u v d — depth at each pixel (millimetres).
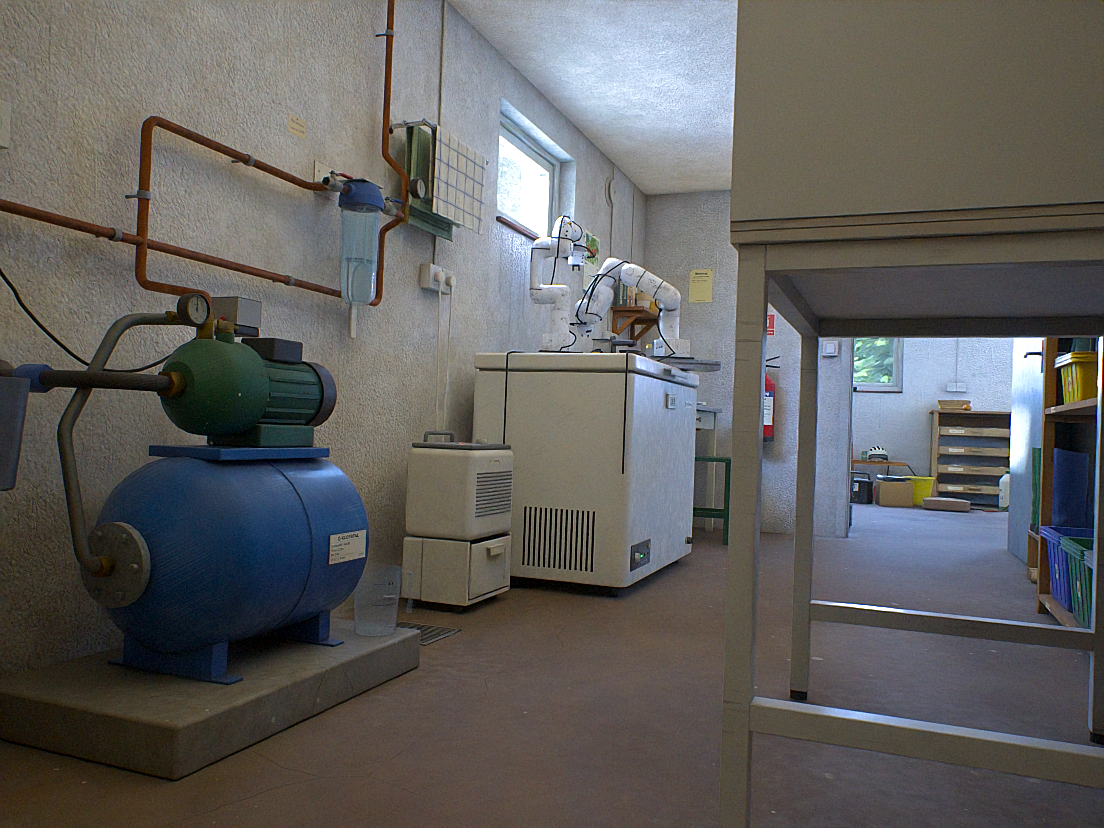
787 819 1329
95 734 1439
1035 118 1064
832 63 1155
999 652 2452
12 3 1626
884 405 8965
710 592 3210
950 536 5456
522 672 2070
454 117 3224
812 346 1945
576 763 1519
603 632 2510
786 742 1664
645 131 4438
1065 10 1055
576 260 3833
